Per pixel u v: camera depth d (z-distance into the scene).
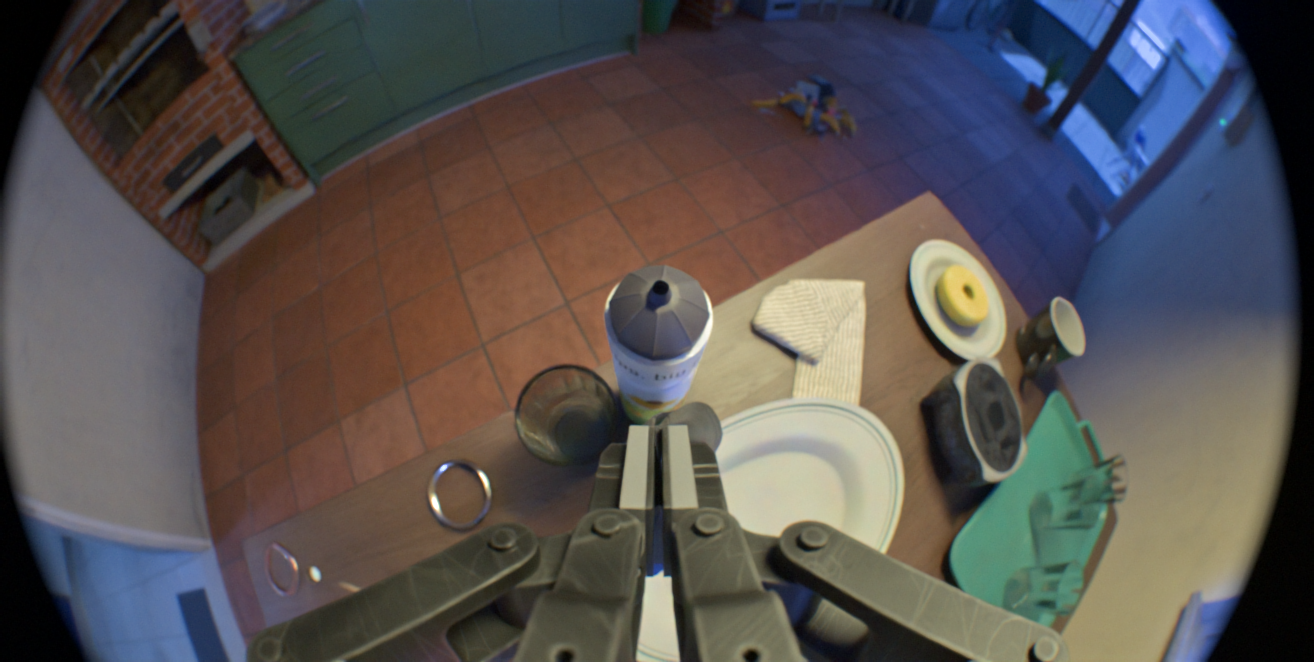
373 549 0.316
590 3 1.569
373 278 1.319
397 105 1.498
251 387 1.093
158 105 0.740
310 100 1.179
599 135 1.654
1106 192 2.046
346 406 1.102
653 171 1.558
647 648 0.274
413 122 1.682
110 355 0.531
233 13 0.722
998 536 0.320
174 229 1.001
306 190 1.489
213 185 1.357
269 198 1.429
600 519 0.067
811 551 0.058
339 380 1.140
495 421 0.387
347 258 1.359
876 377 0.417
